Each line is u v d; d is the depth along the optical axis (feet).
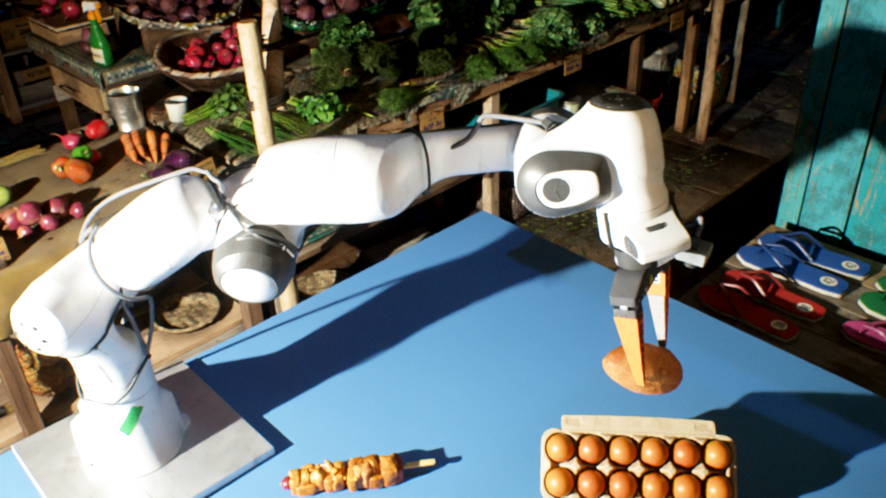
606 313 5.513
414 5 10.203
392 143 3.168
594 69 14.366
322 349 5.269
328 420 4.702
